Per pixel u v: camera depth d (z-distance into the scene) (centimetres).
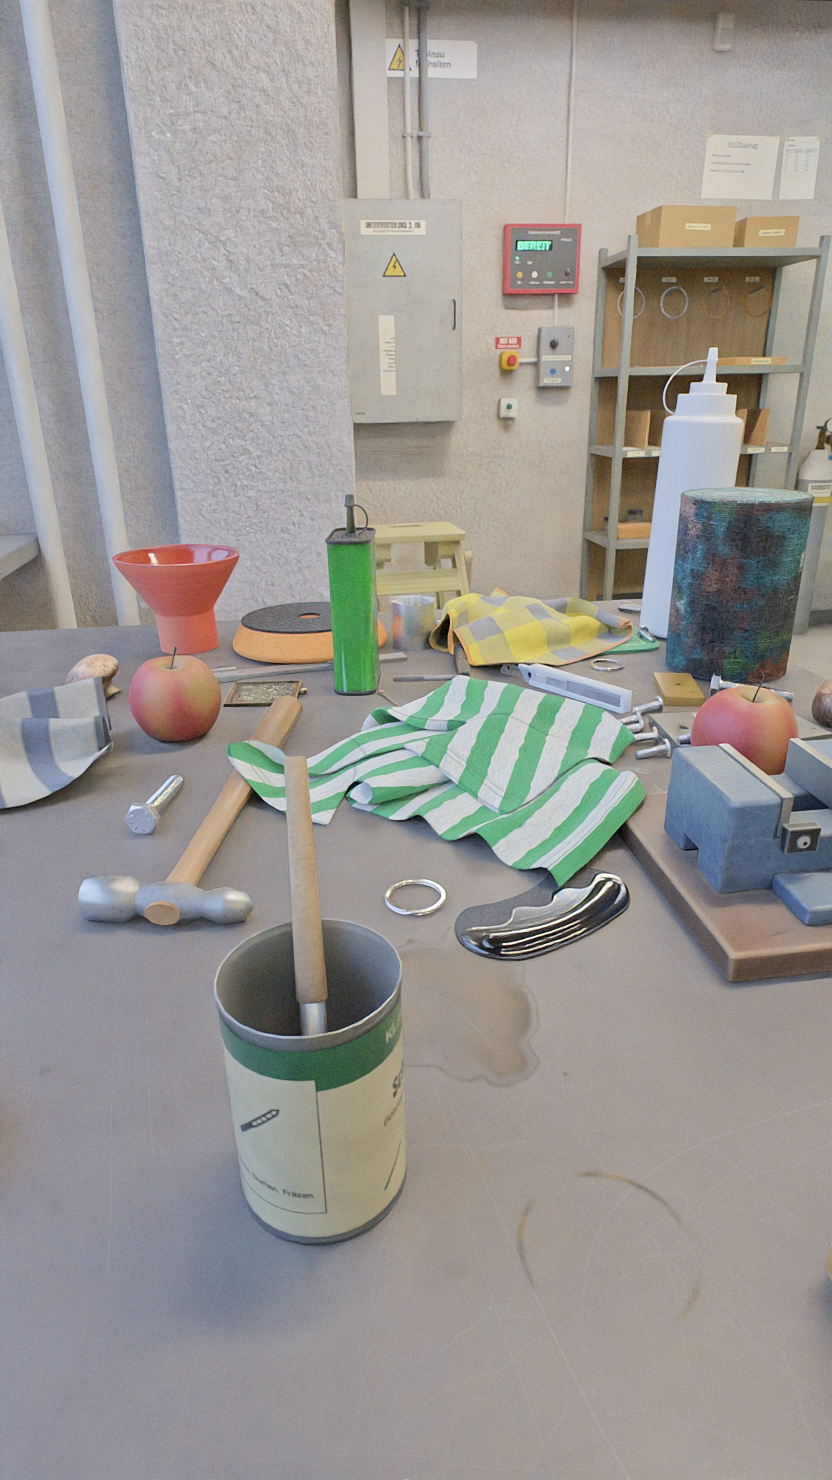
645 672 73.3
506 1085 30.3
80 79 114.1
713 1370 21.4
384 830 48.0
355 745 55.0
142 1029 33.3
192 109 111.4
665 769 54.8
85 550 137.3
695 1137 28.0
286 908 40.9
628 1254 24.3
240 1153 25.0
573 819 46.7
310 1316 22.9
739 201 336.8
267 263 119.3
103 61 113.7
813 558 382.2
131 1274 24.0
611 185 328.5
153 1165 27.4
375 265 314.6
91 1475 19.6
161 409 130.9
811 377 367.2
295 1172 23.6
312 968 25.5
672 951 37.2
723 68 318.7
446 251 316.0
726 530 65.7
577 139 321.0
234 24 108.6
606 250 333.8
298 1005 27.6
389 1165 25.1
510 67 309.4
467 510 368.8
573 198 328.4
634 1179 26.6
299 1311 23.0
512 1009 34.0
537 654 77.3
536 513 373.5
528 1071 30.9
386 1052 23.5
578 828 45.3
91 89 114.7
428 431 354.0
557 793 47.9
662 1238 24.8
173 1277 23.9
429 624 80.1
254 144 113.8
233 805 48.4
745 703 49.8
